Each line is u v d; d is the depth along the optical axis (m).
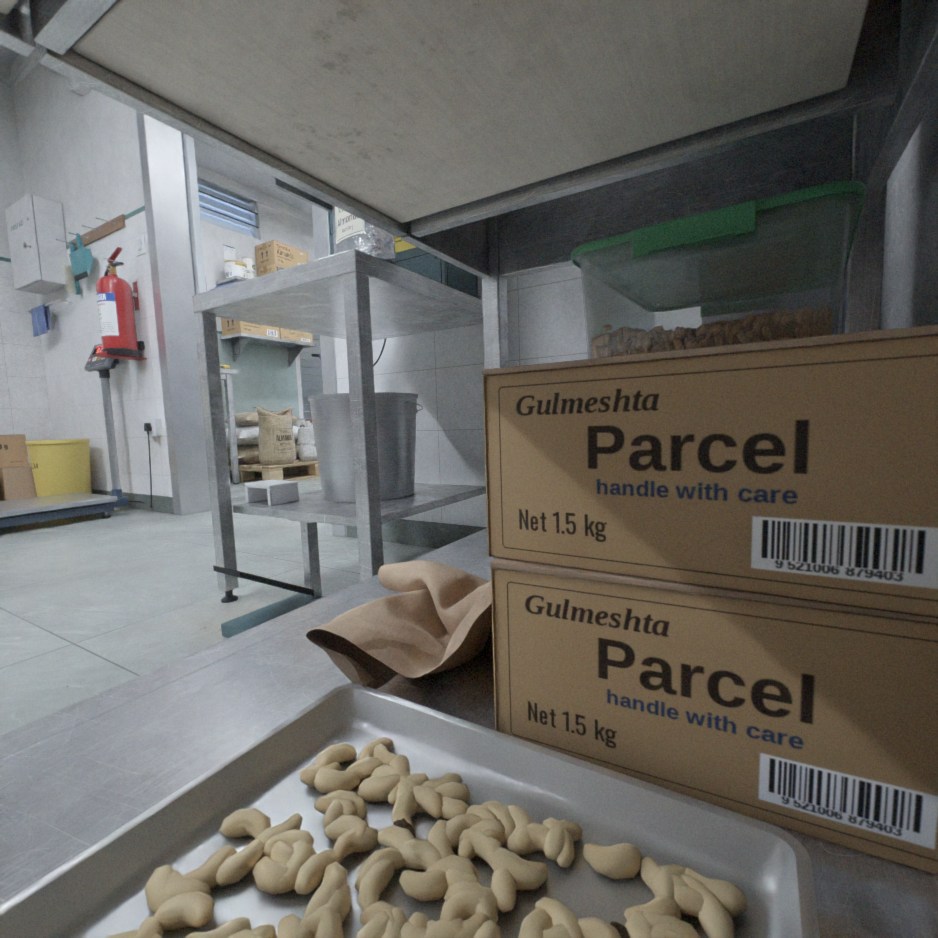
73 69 0.382
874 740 0.234
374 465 0.909
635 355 0.270
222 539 1.160
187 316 2.431
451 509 1.580
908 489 0.215
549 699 0.316
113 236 2.501
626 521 0.283
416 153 0.541
